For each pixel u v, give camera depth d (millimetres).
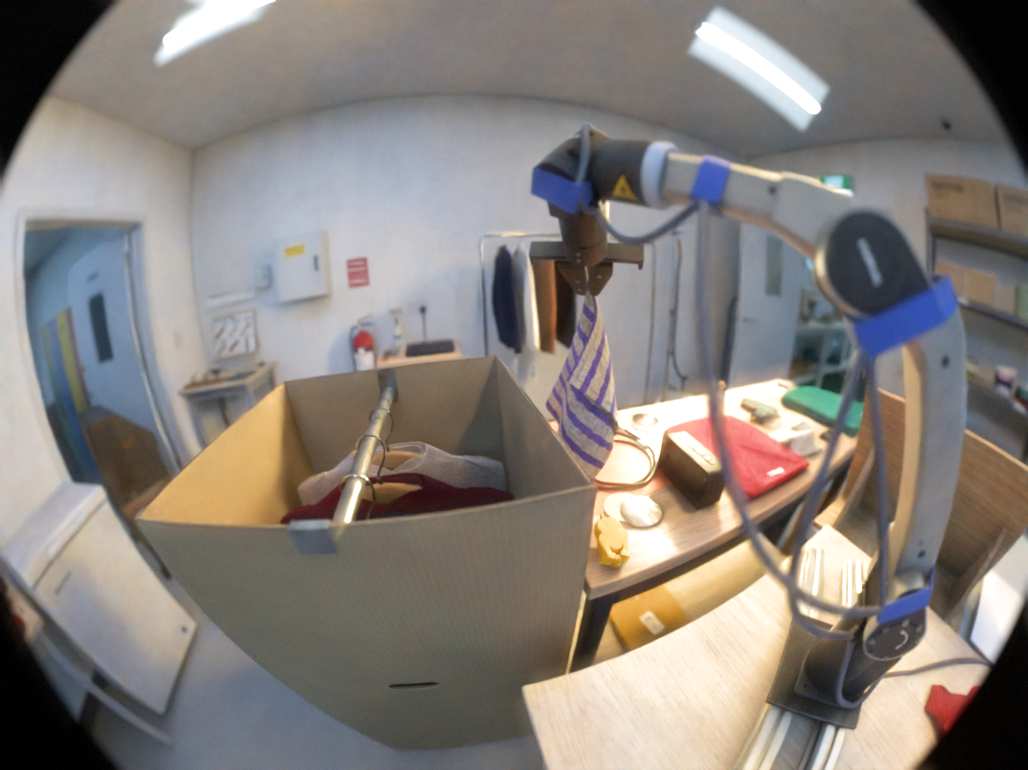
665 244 2390
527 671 383
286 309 1864
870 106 628
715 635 257
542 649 361
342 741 511
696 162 165
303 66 939
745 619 263
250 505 411
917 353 87
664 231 196
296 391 631
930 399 79
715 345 2867
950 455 66
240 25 424
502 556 272
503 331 1921
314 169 1602
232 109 1007
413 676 327
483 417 765
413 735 458
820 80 719
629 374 2702
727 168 150
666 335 2673
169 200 1103
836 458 519
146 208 903
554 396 576
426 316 2145
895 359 1296
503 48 1166
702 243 153
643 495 530
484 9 825
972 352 580
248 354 1796
